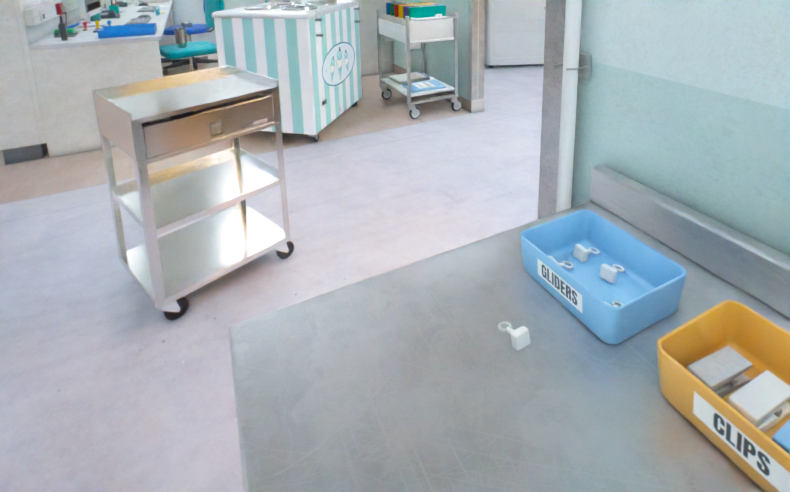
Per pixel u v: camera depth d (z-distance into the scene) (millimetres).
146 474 1152
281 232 1934
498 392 416
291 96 3100
